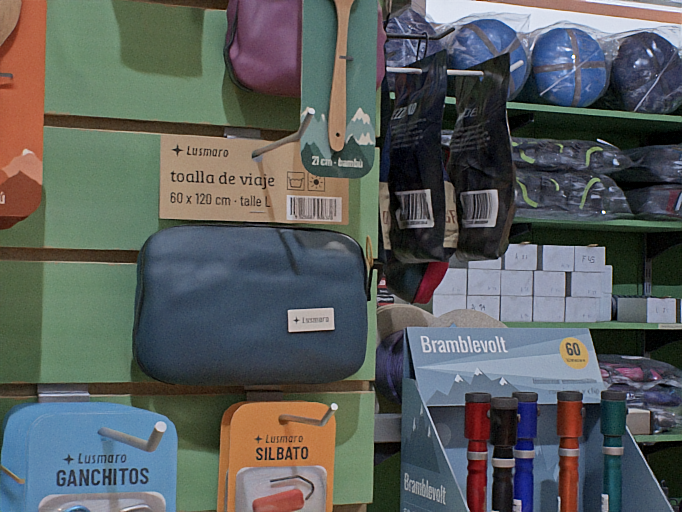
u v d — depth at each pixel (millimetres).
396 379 1239
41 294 935
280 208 967
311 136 910
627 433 1116
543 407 1160
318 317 950
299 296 948
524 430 1046
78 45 947
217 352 921
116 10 958
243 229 947
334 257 964
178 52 975
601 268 3696
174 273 914
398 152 1168
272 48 951
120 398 956
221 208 950
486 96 1190
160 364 914
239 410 942
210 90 984
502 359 1125
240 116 993
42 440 784
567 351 1155
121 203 957
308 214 976
